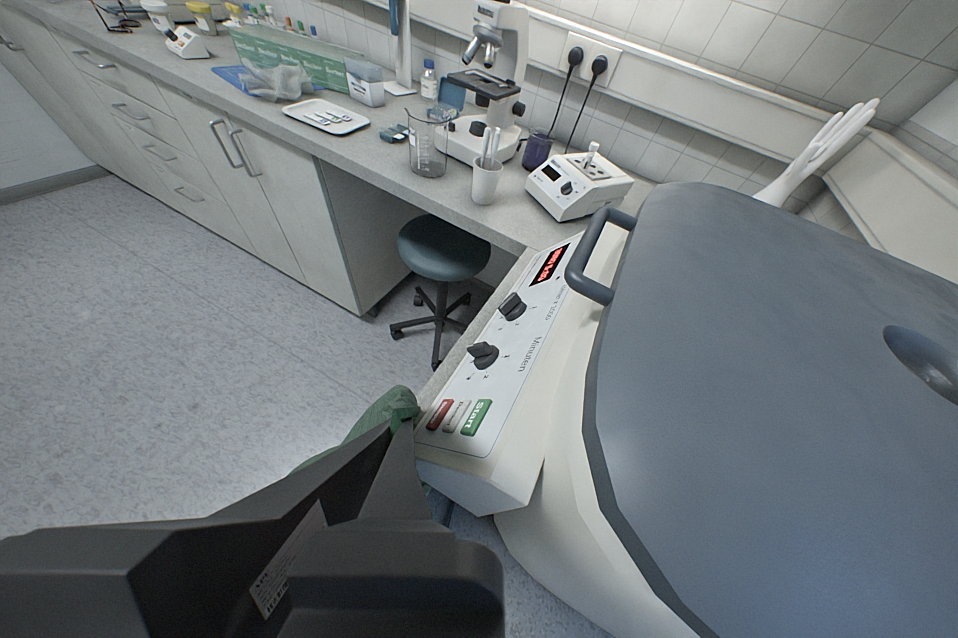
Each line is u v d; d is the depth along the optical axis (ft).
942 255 1.343
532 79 3.014
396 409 0.356
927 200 1.526
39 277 4.133
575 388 0.544
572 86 2.901
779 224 0.824
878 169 1.910
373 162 2.261
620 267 0.658
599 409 0.411
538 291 1.055
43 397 3.318
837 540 0.324
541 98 3.090
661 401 0.389
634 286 0.569
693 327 0.489
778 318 0.546
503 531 0.884
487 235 2.102
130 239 4.803
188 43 2.656
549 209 2.254
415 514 0.205
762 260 0.670
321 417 3.752
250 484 3.210
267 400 3.749
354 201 3.172
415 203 2.216
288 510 0.208
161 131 3.394
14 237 4.426
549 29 2.563
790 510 0.334
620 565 0.393
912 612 0.296
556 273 1.077
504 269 5.052
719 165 2.790
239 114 2.460
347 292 4.013
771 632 0.284
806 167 2.093
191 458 3.246
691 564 0.309
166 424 3.389
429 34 3.169
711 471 0.344
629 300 0.543
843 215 2.223
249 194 3.437
